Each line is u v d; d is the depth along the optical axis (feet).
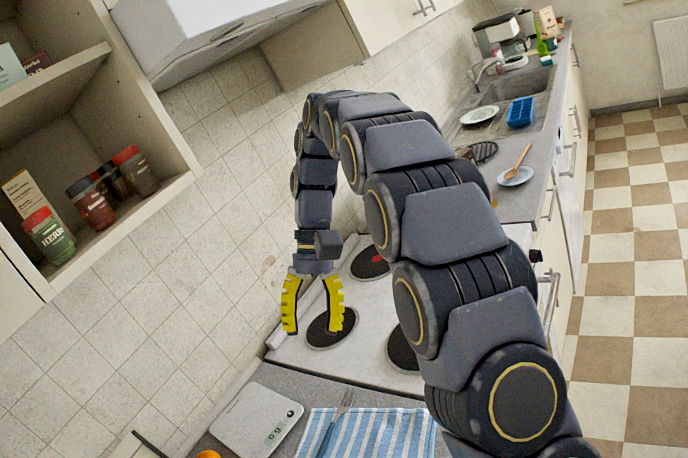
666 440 3.382
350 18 3.023
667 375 3.976
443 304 0.579
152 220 2.807
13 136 1.849
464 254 0.617
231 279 3.299
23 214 1.716
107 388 2.424
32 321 2.106
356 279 3.794
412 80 5.867
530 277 0.608
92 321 2.408
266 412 2.758
